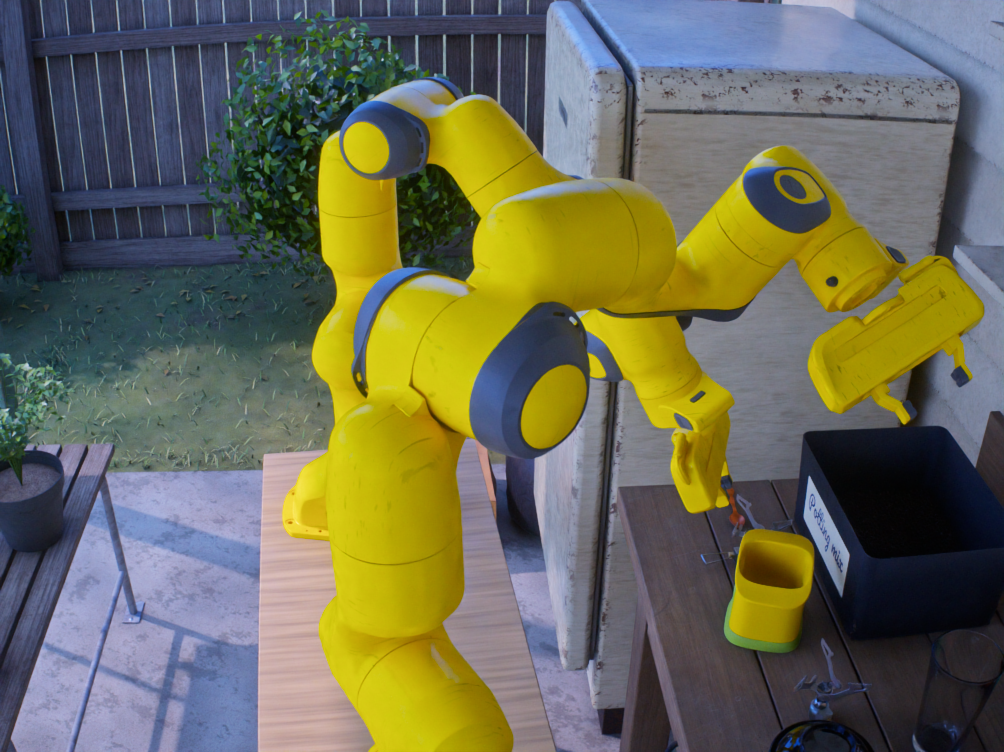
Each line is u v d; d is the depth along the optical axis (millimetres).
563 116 1943
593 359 1400
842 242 1096
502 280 853
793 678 1309
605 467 1972
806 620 1403
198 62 4089
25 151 4073
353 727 1373
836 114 1650
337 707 1403
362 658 965
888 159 1693
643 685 1742
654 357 1333
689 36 1822
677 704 1275
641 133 1648
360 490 825
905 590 1317
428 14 4075
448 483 854
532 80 4236
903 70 1686
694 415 1324
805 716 1252
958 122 1773
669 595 1451
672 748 1346
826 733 1106
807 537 1528
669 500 1640
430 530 848
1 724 1697
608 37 1846
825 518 1441
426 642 973
